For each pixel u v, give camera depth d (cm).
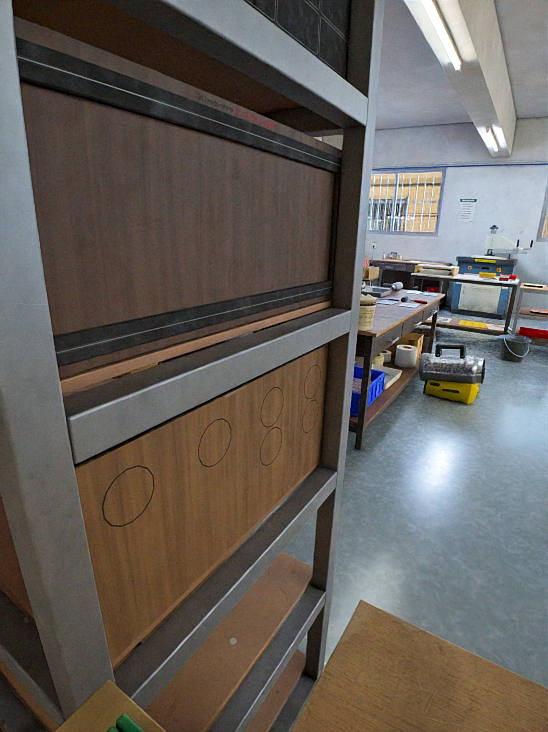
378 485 209.5
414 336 382.5
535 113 582.7
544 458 238.1
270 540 61.7
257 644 77.1
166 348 40.5
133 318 36.7
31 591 30.7
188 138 37.9
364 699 40.8
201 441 47.7
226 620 81.9
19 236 22.9
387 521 183.1
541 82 463.1
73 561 30.5
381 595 144.6
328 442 79.7
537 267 654.7
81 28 39.3
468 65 300.4
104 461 36.2
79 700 33.4
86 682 33.8
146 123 33.7
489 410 303.4
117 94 30.2
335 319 64.5
